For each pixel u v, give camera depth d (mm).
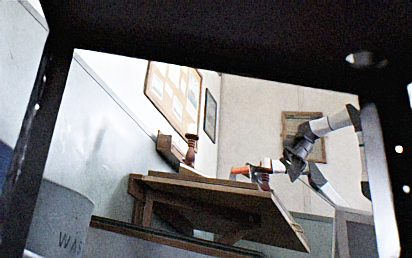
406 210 624
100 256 1477
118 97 2018
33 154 797
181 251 1324
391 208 629
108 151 1889
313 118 2841
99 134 1847
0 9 1443
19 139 774
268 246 2609
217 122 3216
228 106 3265
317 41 699
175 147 2281
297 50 735
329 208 2525
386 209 630
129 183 1987
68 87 1705
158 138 2305
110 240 1486
